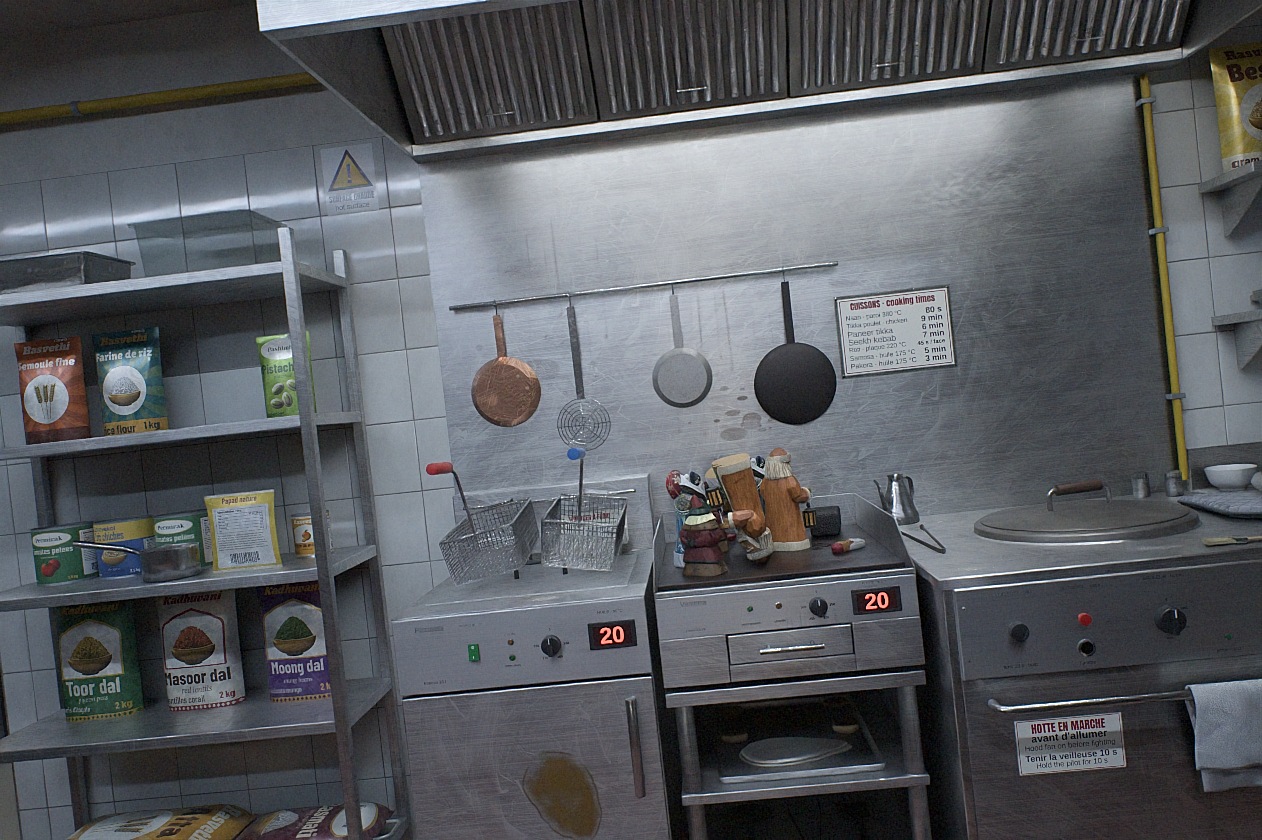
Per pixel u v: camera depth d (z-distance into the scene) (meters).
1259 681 1.824
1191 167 2.716
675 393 2.771
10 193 2.904
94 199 2.890
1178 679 1.897
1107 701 1.838
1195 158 2.715
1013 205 2.744
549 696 2.097
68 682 2.733
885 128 2.758
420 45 2.546
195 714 2.668
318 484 2.453
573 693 2.094
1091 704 1.839
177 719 2.638
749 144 2.780
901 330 2.764
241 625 2.894
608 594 2.126
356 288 2.853
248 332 2.874
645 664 2.084
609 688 2.090
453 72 2.591
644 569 2.392
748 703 2.632
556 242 2.817
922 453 2.773
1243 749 1.813
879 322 2.767
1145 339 2.732
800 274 2.780
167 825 2.673
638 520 2.706
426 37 2.525
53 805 2.939
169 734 2.505
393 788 2.880
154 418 2.720
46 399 2.724
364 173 2.843
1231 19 2.385
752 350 2.793
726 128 2.783
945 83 2.661
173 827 2.655
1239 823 1.896
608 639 2.083
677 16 2.519
